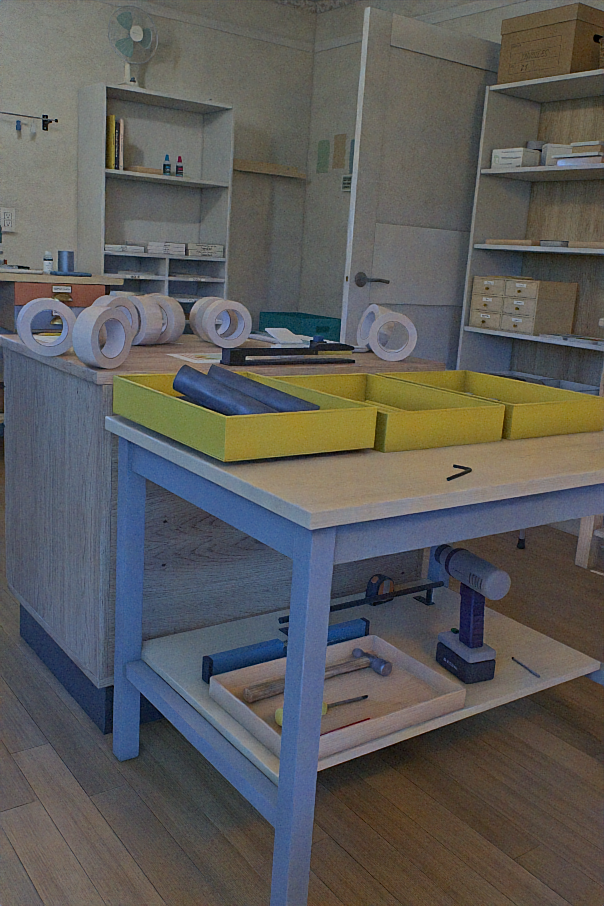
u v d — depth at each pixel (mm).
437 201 3891
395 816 1679
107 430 1725
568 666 1826
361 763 1847
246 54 4974
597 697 2206
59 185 4520
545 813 1721
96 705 1912
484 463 1486
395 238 3783
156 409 1497
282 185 5300
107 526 1771
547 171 3526
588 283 3772
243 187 5148
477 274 3903
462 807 1721
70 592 1934
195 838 1579
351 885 1487
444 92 3778
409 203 3799
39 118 4311
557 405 1765
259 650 1705
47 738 1862
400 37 3568
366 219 3669
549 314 3667
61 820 1603
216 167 4816
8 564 2302
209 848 1555
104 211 4352
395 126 3664
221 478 1322
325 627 1226
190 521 1885
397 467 1415
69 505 1898
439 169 3857
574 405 1797
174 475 1516
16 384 2132
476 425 1636
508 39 3621
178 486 1506
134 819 1619
